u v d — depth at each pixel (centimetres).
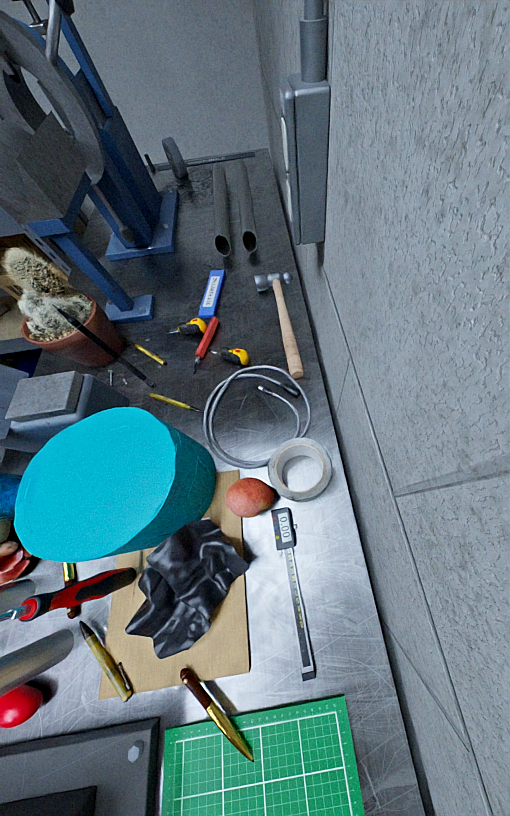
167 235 53.6
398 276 12.6
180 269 50.8
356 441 28.4
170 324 44.4
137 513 20.9
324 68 17.4
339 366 30.8
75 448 23.6
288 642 25.0
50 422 25.4
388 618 27.4
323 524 29.3
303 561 27.9
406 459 15.4
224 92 69.7
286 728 22.2
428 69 8.3
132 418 24.8
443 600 13.6
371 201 14.2
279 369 38.2
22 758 21.5
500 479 8.2
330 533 28.9
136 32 59.5
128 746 21.5
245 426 35.2
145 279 50.0
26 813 19.2
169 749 22.0
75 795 20.0
